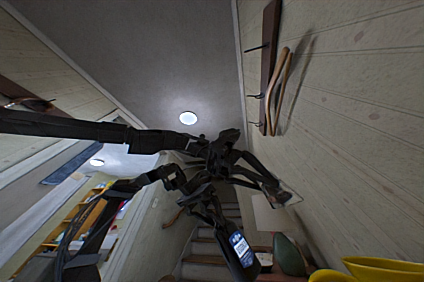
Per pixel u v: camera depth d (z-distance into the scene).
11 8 0.641
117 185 0.396
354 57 0.184
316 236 0.463
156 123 1.399
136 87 1.031
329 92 0.241
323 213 0.376
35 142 0.611
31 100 0.625
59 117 0.149
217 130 1.501
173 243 1.381
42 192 0.974
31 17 0.683
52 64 0.761
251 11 0.480
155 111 1.250
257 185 0.193
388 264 0.155
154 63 0.877
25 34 0.680
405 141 0.155
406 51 0.134
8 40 0.615
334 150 0.268
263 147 0.898
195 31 0.731
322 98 0.262
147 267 1.004
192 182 0.294
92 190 2.426
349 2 0.172
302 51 0.281
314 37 0.241
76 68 0.878
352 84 0.197
